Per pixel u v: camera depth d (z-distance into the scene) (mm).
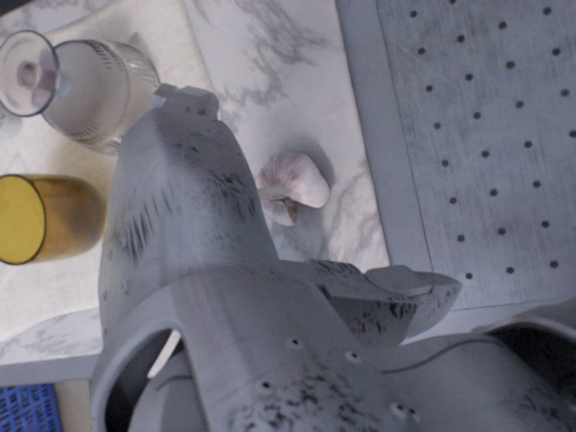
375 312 137
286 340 74
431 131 331
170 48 393
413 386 85
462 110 323
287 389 65
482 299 325
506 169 315
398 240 347
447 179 329
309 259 146
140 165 121
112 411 100
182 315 80
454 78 323
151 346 99
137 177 119
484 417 79
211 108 193
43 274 461
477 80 318
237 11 370
